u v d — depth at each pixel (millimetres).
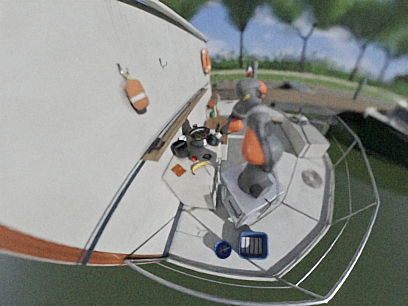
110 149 484
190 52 1391
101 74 376
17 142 124
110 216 453
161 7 542
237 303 287
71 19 170
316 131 1695
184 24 983
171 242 1083
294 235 926
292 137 1984
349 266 237
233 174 903
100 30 295
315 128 1771
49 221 189
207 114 2574
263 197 713
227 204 1249
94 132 394
